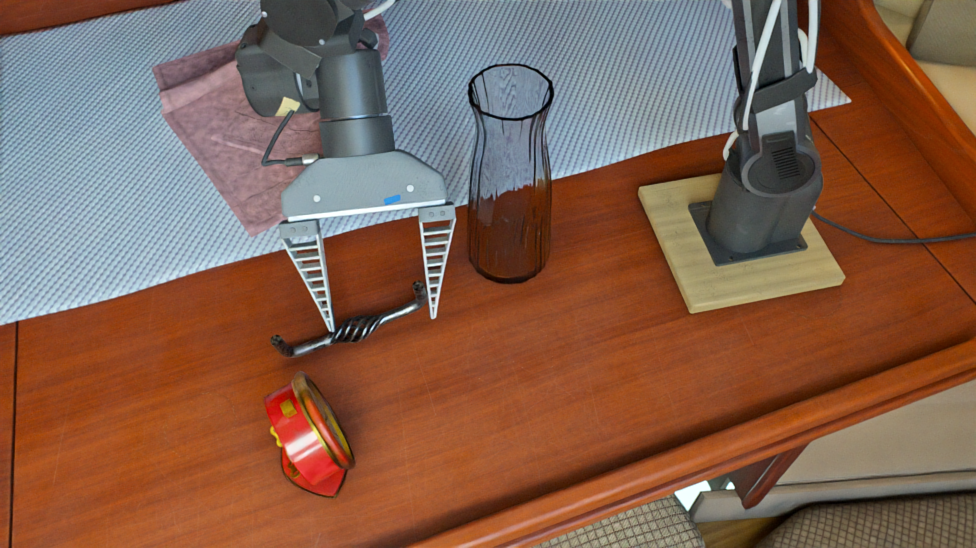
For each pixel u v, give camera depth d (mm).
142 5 966
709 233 717
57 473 597
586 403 631
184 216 754
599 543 729
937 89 791
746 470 888
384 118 607
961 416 904
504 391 638
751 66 540
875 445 916
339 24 573
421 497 584
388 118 613
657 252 727
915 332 672
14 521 574
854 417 623
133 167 795
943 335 670
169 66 888
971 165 739
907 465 935
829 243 733
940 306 689
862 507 941
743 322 679
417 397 635
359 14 585
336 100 591
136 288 701
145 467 599
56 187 778
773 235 701
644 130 826
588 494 561
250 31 593
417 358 658
